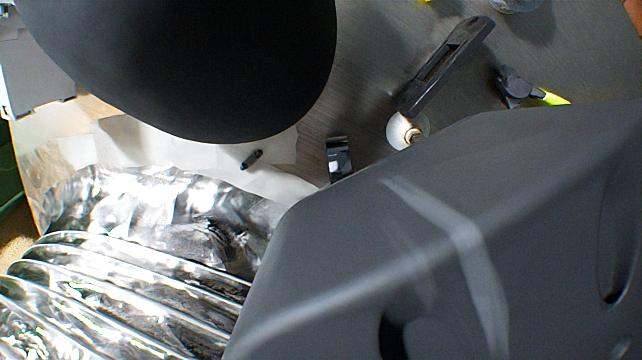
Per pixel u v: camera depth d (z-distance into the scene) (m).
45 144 0.236
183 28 0.092
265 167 0.245
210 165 0.246
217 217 0.255
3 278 0.158
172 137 0.230
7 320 0.117
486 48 0.175
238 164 0.245
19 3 0.072
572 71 0.173
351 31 0.178
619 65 0.160
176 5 0.084
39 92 0.156
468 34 0.144
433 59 0.176
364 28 0.176
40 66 0.149
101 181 0.256
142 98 0.119
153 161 0.246
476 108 0.204
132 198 0.249
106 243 0.207
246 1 0.098
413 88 0.180
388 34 0.177
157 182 0.252
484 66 0.183
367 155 0.236
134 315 0.160
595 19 0.144
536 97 0.180
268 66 0.129
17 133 0.230
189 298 0.191
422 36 0.176
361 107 0.211
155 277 0.191
